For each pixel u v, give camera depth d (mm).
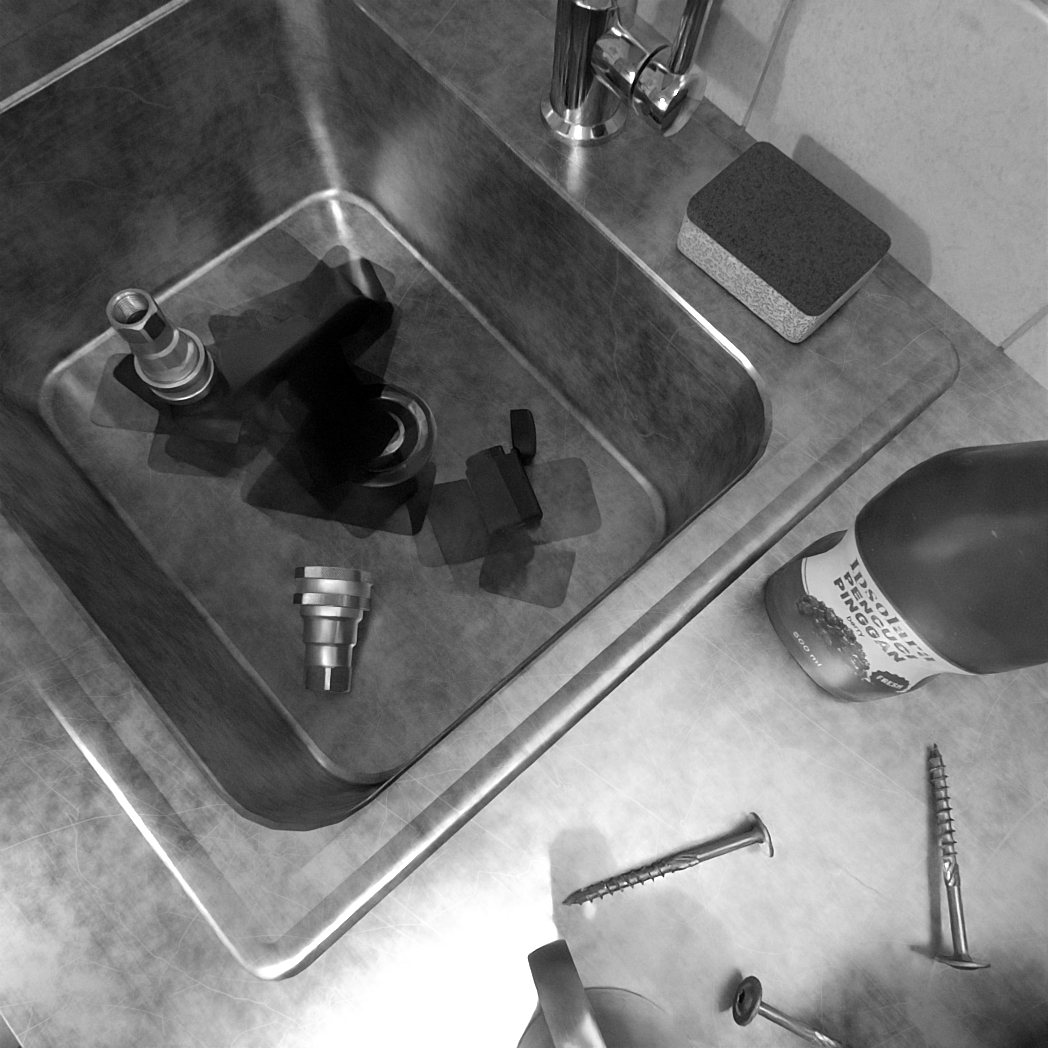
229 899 325
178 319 590
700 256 401
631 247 413
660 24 433
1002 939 331
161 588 501
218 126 525
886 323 404
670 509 548
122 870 330
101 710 345
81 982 319
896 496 243
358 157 582
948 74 333
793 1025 310
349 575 488
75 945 322
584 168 425
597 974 324
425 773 341
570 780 343
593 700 349
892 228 405
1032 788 347
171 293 595
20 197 471
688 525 373
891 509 245
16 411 524
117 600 408
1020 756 350
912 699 356
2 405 505
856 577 276
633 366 479
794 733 351
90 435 564
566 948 253
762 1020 321
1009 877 337
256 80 519
